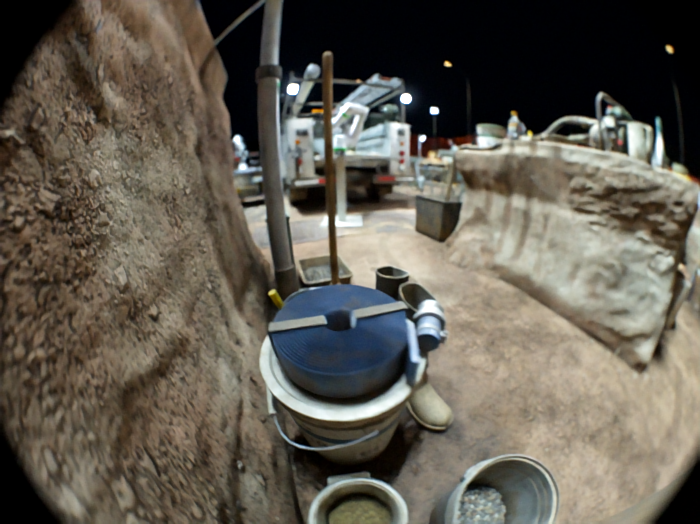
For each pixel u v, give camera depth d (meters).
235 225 0.835
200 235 0.500
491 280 1.351
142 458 0.093
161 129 0.267
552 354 0.710
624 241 0.539
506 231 1.323
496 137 1.332
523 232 1.191
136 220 0.214
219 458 0.217
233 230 0.802
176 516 0.072
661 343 0.424
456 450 0.460
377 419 0.291
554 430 0.411
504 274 1.327
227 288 0.666
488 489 0.306
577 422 0.393
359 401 0.298
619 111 0.385
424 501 0.337
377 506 0.332
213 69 0.584
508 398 0.583
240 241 0.853
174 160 0.344
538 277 1.078
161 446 0.130
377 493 0.325
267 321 0.949
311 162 2.993
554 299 0.971
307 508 0.327
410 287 0.612
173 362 0.234
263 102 0.674
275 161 0.799
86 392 0.068
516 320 0.960
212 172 0.636
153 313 0.222
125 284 0.171
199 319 0.371
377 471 0.432
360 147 4.366
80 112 0.064
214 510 0.125
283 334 0.338
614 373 0.481
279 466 0.376
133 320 0.174
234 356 0.521
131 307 0.175
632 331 0.477
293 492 0.351
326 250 1.874
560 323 0.879
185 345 0.282
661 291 0.335
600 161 0.557
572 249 0.850
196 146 0.473
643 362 0.380
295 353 0.302
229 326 0.591
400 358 0.320
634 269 0.488
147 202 0.248
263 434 0.411
